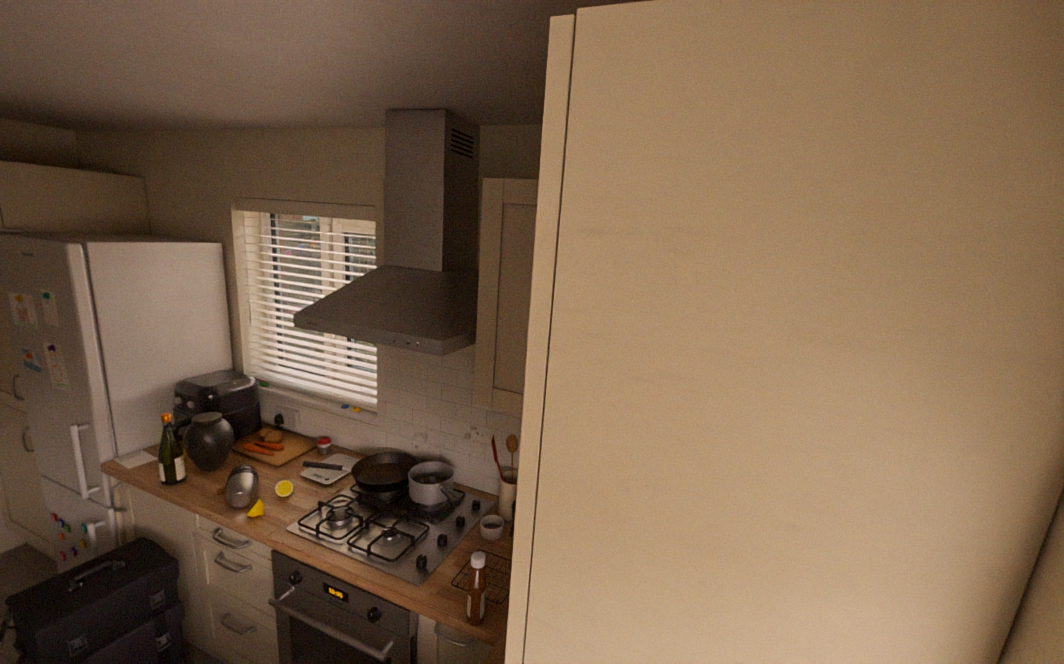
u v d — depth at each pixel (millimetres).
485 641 1285
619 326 328
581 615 387
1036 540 259
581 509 368
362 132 1864
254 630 1786
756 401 302
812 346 284
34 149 2466
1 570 2472
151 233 2513
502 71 1078
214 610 1887
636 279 317
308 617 1494
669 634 359
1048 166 229
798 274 279
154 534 1974
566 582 387
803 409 292
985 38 229
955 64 235
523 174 1635
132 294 1968
